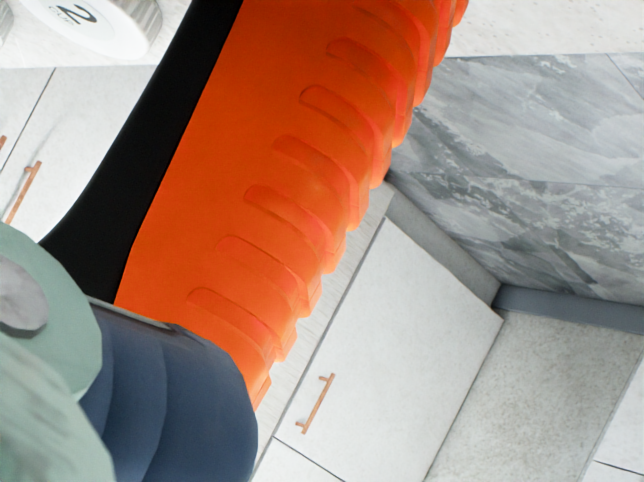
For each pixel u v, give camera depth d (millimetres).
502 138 2622
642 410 2339
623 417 2362
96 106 2606
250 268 174
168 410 65
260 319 176
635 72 2130
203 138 177
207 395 66
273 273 176
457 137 2726
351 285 3108
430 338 3301
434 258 3329
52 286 63
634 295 3088
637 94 2194
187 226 175
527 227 3013
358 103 175
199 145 177
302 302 191
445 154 2844
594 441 3089
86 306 64
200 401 66
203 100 178
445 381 3371
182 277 174
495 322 3421
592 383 3160
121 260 177
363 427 3248
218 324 174
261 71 176
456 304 3322
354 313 3134
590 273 3094
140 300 175
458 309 3331
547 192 2767
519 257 3230
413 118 2745
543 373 3281
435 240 3315
